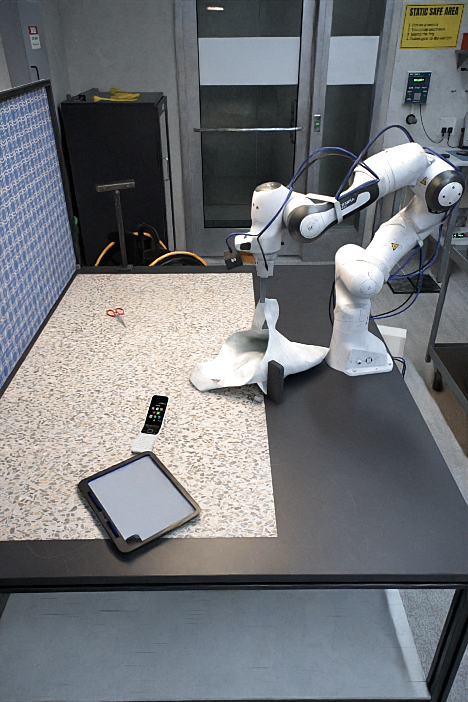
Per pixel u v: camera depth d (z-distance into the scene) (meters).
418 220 1.525
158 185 3.588
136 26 3.652
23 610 1.592
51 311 2.150
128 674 1.433
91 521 1.232
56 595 1.631
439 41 3.709
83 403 1.619
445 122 3.945
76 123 3.381
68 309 2.163
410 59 3.762
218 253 4.623
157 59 3.754
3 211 1.729
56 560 1.145
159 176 3.557
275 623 1.550
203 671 1.438
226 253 1.537
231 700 1.389
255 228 1.459
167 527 1.193
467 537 1.190
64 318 2.095
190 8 3.698
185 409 1.590
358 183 1.384
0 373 1.694
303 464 1.388
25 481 1.343
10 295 1.775
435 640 1.744
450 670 1.326
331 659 1.463
